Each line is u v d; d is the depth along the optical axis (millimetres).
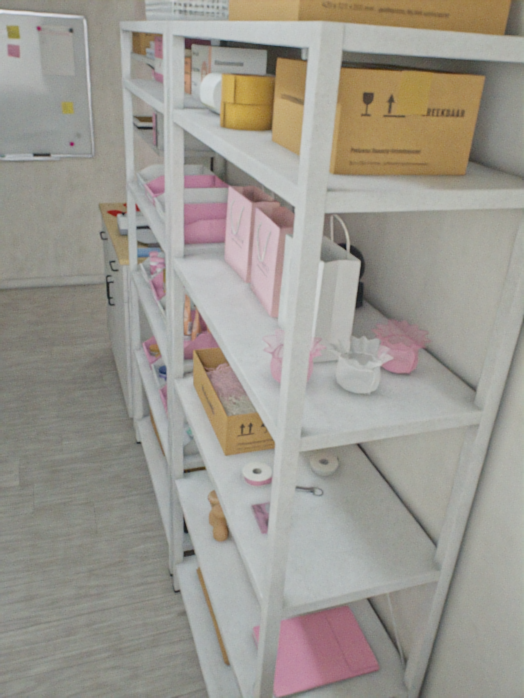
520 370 1024
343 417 1015
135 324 2754
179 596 2239
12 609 2145
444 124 899
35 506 2608
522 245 935
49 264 4723
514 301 967
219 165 2553
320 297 1121
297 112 1001
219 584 1645
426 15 859
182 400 1747
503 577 1115
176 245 1657
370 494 1429
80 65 4173
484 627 1183
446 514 1195
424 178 903
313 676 1409
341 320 1166
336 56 708
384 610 1575
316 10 818
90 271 4849
